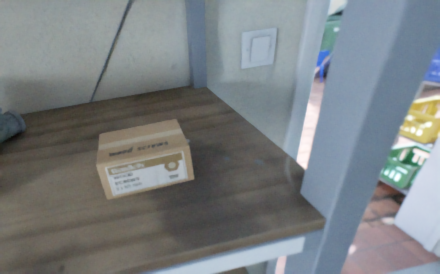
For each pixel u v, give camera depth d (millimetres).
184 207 206
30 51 444
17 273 170
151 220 198
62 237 193
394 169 1460
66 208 223
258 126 622
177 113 395
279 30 512
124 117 407
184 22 470
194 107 409
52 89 484
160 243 177
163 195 223
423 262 1182
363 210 178
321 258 200
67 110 476
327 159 167
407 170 1390
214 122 348
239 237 174
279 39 522
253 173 236
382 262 1197
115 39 458
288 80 574
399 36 115
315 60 549
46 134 382
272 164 245
